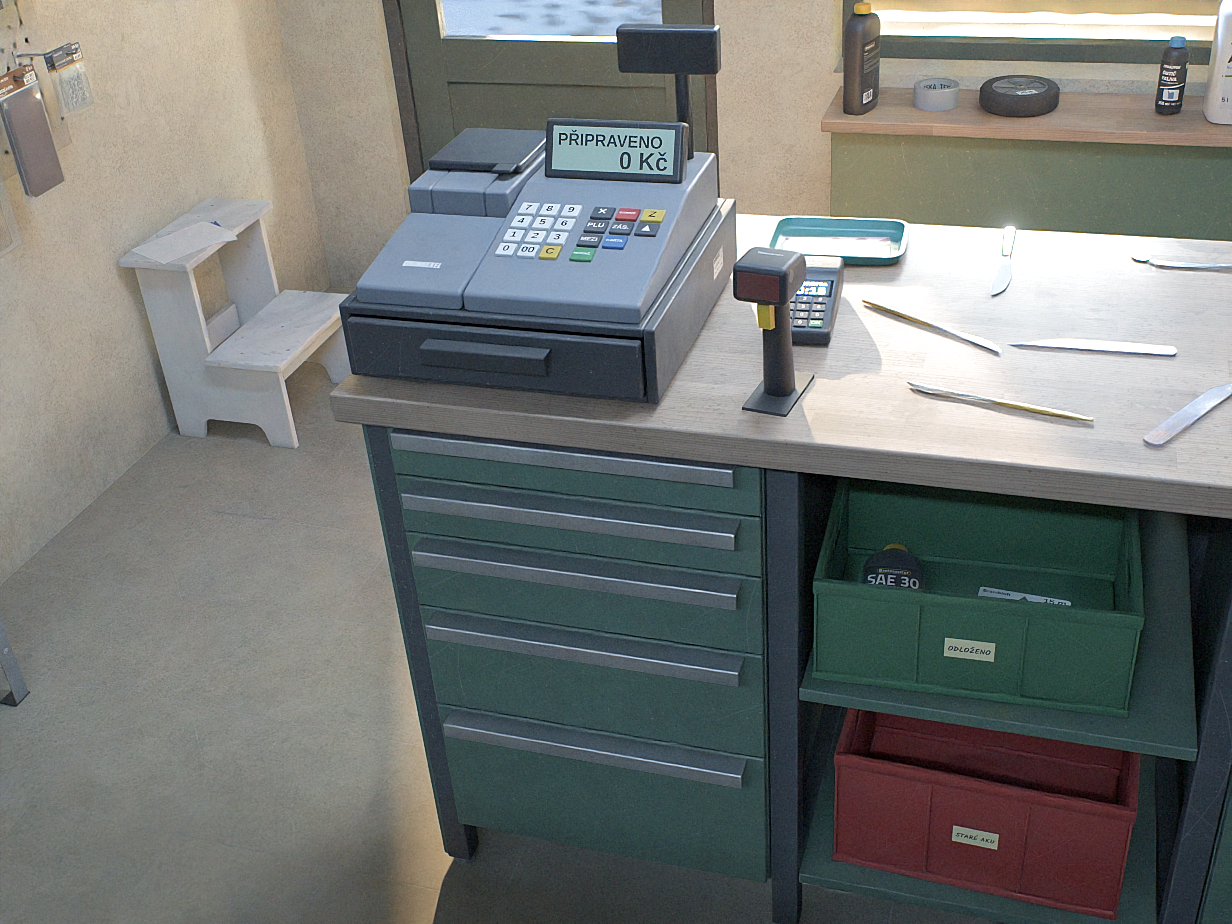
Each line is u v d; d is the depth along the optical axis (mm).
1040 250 1965
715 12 3468
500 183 1803
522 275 1675
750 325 1828
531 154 1853
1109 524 1933
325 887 2253
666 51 1774
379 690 2656
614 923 2153
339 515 3182
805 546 2045
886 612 1764
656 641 1850
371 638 2792
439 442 1736
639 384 1627
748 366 1733
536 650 1878
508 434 1694
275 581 2980
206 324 3586
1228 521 1974
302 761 2505
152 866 2316
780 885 2060
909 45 3495
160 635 2848
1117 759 2131
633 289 1626
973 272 1919
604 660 1849
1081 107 3205
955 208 3299
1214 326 1739
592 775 2027
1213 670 1655
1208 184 3093
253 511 3221
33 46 2929
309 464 3383
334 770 2480
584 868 2250
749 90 3548
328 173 4066
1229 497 1448
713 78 3619
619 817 2058
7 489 3027
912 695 1818
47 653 2822
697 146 3738
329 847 2326
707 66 1768
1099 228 3220
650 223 1709
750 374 1715
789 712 1871
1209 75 3054
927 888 1995
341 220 4139
